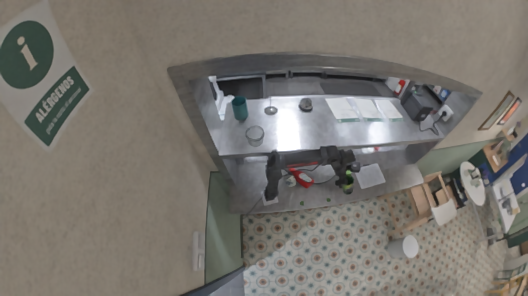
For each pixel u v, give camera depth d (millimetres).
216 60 380
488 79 327
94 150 201
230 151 726
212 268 682
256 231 1671
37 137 82
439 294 821
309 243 1565
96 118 205
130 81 297
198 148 711
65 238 103
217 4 270
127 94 292
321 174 1084
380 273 1247
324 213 1756
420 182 974
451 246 1166
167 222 420
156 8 243
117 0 180
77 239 126
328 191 1009
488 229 976
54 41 78
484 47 214
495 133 831
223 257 892
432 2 197
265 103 913
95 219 178
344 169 694
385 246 1427
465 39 238
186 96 462
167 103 483
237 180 1079
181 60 373
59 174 120
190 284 442
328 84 3271
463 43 255
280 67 413
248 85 3290
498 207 731
